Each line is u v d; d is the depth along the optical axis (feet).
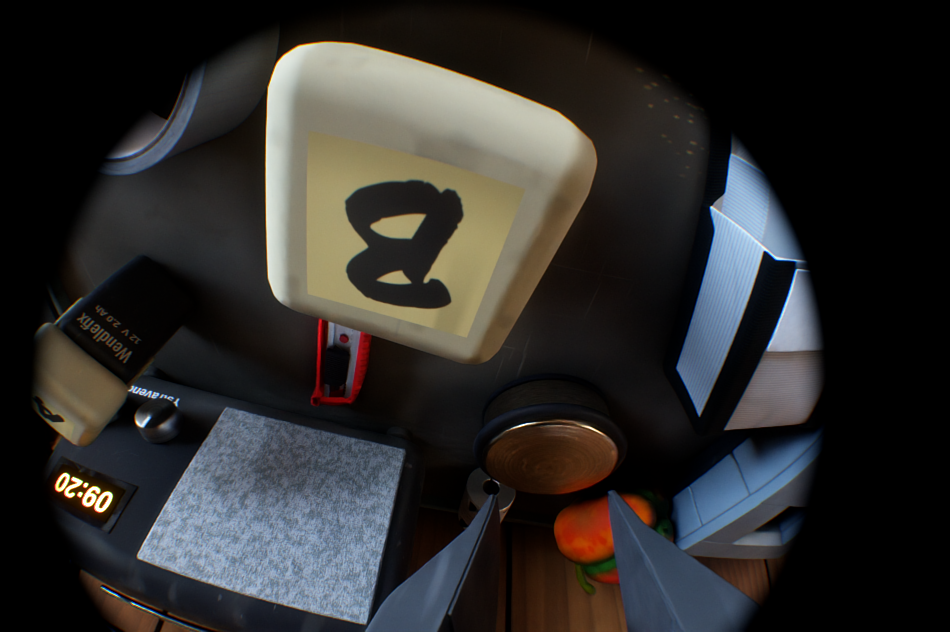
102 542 0.535
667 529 0.767
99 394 0.461
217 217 0.541
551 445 0.644
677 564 0.273
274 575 0.571
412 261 0.202
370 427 0.912
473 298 0.214
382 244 0.197
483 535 0.389
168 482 0.638
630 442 0.809
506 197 0.169
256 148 0.456
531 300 0.579
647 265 0.503
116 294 0.531
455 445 0.917
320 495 0.683
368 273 0.211
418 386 0.771
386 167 0.166
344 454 0.753
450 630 0.278
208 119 0.334
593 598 1.052
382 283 0.215
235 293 0.653
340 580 0.588
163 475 0.644
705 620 0.207
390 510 0.691
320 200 0.182
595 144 0.401
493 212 0.175
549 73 0.354
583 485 0.738
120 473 0.624
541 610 1.021
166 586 0.529
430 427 0.875
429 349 0.255
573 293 0.558
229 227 0.552
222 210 0.531
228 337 0.743
